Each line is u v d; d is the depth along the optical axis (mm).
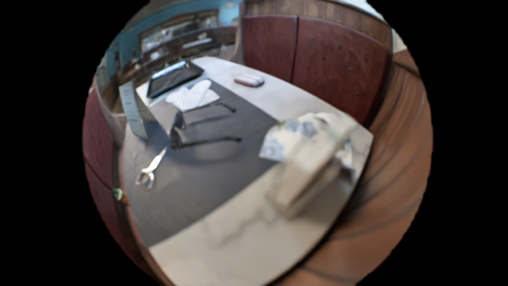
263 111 353
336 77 583
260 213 190
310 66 668
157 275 159
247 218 184
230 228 172
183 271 103
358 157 252
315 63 631
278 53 777
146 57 2891
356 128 316
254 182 226
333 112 360
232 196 208
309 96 413
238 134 299
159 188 205
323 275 69
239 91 428
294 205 192
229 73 545
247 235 165
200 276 104
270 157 257
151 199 186
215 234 163
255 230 171
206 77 531
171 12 3291
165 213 174
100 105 354
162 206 181
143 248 256
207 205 195
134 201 172
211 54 1949
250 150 270
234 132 303
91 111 210
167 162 246
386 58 283
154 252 111
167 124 327
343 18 349
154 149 268
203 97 399
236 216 186
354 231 108
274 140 285
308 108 367
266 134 298
